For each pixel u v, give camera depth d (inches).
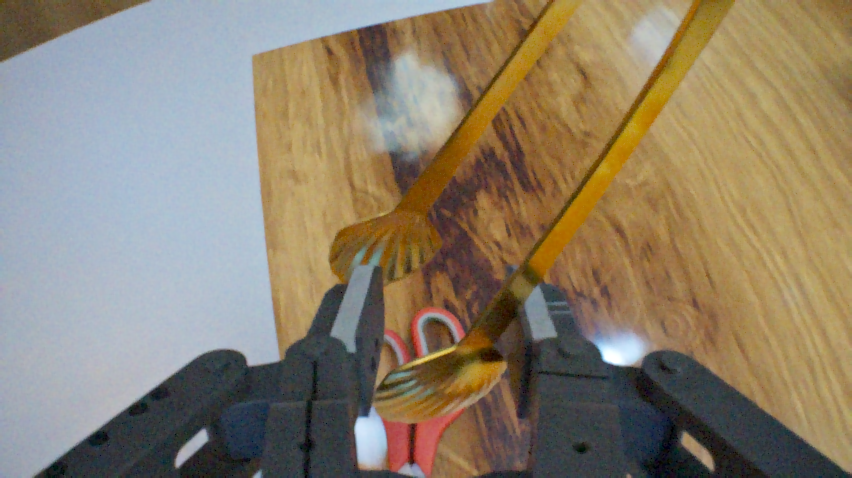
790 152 14.61
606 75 16.44
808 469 2.36
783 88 15.93
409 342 12.62
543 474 2.36
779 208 13.68
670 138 15.08
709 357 11.85
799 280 12.57
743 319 12.22
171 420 2.96
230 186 15.27
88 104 17.75
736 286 12.67
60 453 11.51
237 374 3.46
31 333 13.26
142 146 16.38
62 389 12.40
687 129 15.22
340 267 6.14
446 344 12.54
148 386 12.40
